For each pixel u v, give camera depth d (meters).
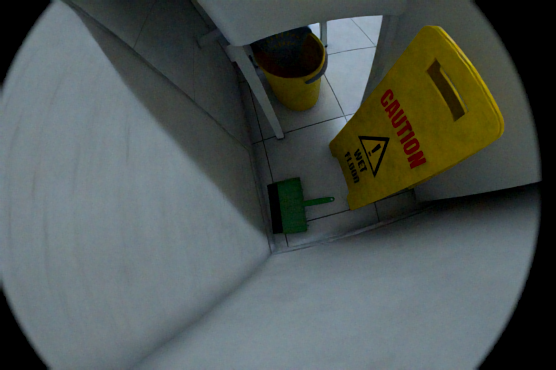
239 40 0.292
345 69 0.761
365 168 0.496
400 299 0.143
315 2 0.216
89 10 0.094
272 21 0.257
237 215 0.489
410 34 0.286
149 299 0.163
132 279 0.152
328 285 0.263
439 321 0.078
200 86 0.436
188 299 0.223
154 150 0.245
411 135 0.275
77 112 0.120
